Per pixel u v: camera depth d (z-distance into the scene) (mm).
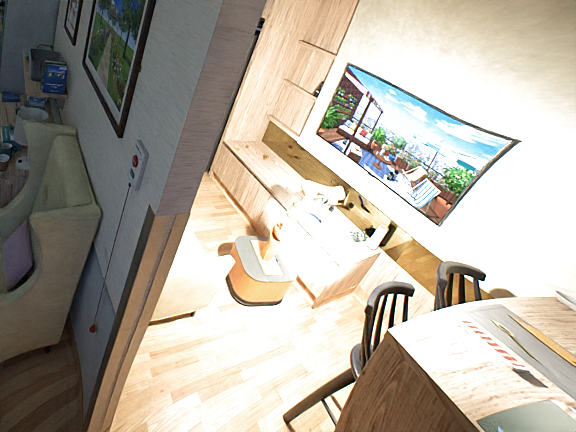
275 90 3821
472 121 2147
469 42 2192
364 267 2646
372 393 1374
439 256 2259
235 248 2660
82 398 1568
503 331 1564
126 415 1647
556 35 1966
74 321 1810
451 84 2272
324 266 2553
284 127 3713
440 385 1219
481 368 1354
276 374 2013
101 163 1496
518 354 1494
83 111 1871
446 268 1870
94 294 1469
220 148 3872
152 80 1073
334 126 3112
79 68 2044
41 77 2336
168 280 1887
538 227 1972
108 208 1364
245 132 3926
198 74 829
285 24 3451
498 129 2051
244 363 2029
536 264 1993
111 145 1391
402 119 2549
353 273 2583
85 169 1668
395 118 2603
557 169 1929
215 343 2126
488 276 2101
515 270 2035
